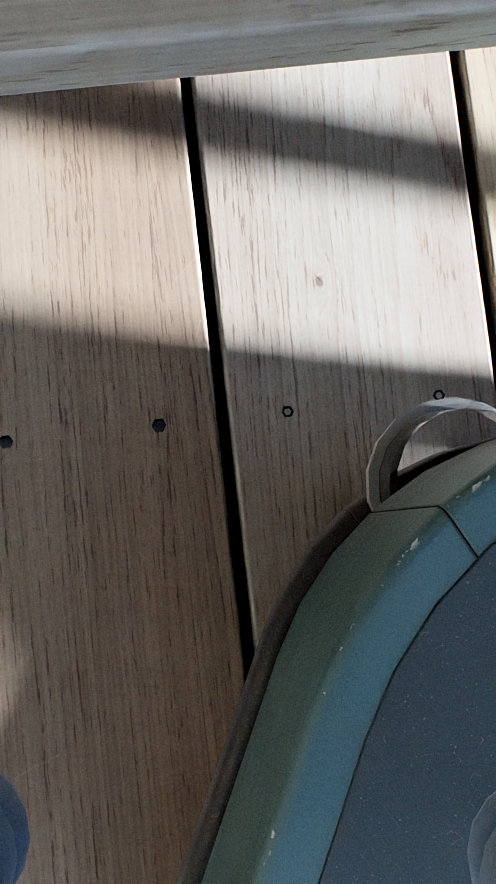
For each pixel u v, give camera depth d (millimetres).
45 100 490
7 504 470
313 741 209
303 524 471
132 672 463
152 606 466
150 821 457
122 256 483
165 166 488
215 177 487
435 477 276
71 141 488
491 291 489
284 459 474
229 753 355
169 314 480
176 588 467
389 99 492
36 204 485
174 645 465
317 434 475
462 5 193
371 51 206
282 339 479
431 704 209
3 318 479
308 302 481
